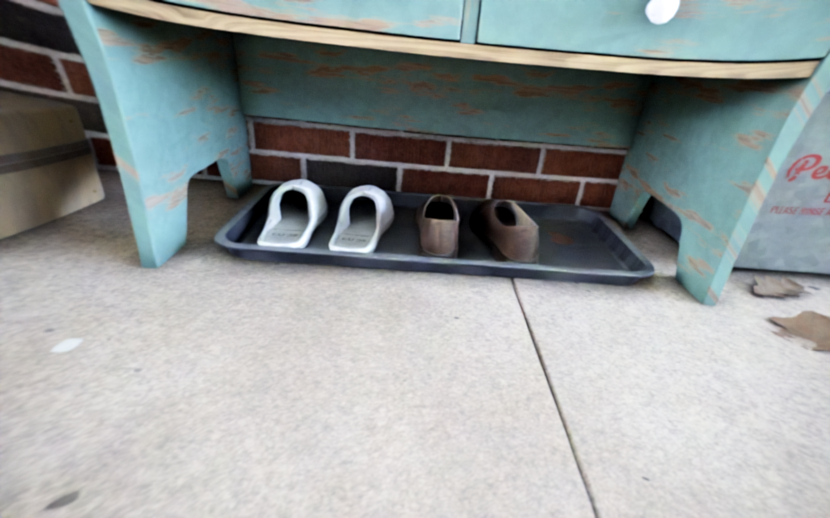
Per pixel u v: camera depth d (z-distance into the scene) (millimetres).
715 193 713
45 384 469
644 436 466
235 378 486
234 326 565
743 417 508
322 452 412
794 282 800
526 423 464
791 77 586
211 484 379
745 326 678
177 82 695
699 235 742
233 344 534
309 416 448
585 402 500
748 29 557
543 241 889
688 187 780
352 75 913
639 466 433
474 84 926
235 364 505
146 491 374
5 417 439
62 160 787
